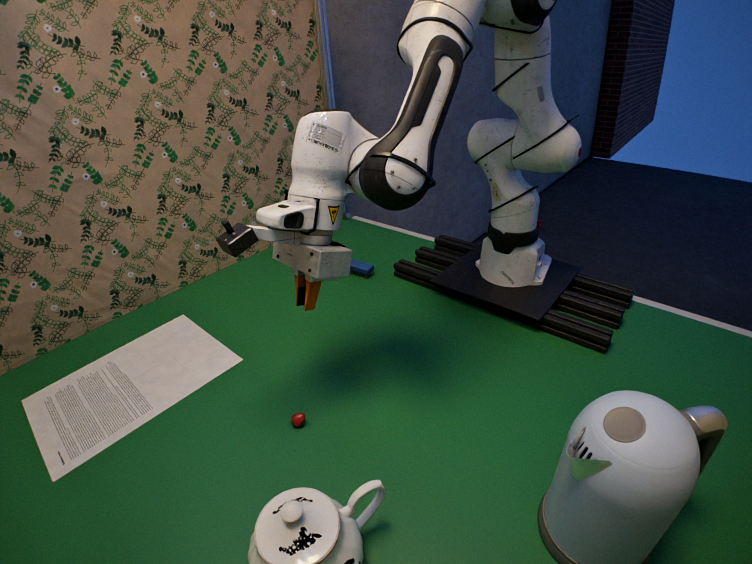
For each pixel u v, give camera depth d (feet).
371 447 2.203
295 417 2.325
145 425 2.412
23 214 2.733
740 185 13.331
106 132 3.011
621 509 1.266
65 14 2.533
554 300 3.041
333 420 2.386
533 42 2.313
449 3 1.824
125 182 3.239
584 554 1.473
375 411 2.427
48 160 2.760
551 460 2.037
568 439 1.495
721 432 1.385
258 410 2.487
